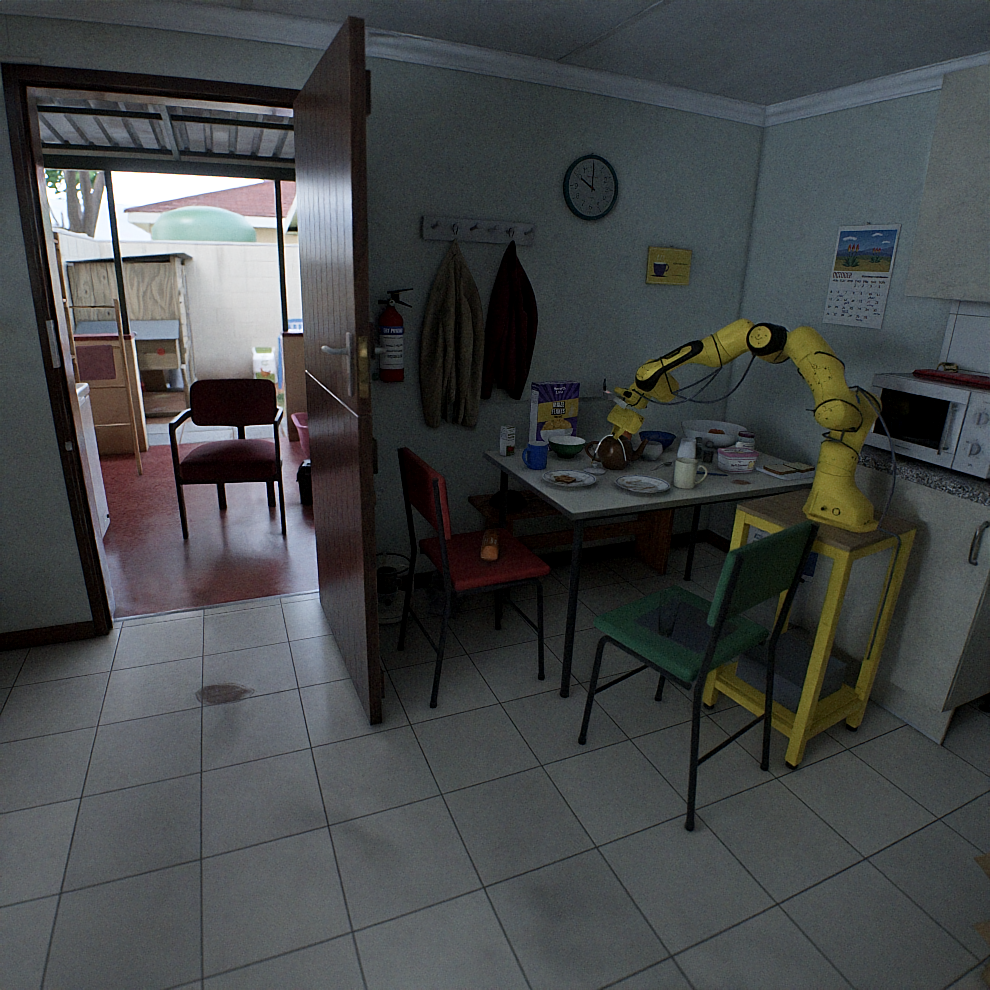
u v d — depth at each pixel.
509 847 1.644
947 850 1.640
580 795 1.826
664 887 1.539
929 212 2.015
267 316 8.251
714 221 3.048
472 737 2.050
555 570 3.266
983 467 1.862
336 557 2.292
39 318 2.090
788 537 1.602
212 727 2.034
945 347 2.319
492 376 2.764
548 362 2.933
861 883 1.548
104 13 1.882
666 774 1.915
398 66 2.289
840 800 1.819
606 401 3.128
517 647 2.569
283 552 3.349
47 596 2.382
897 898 1.503
